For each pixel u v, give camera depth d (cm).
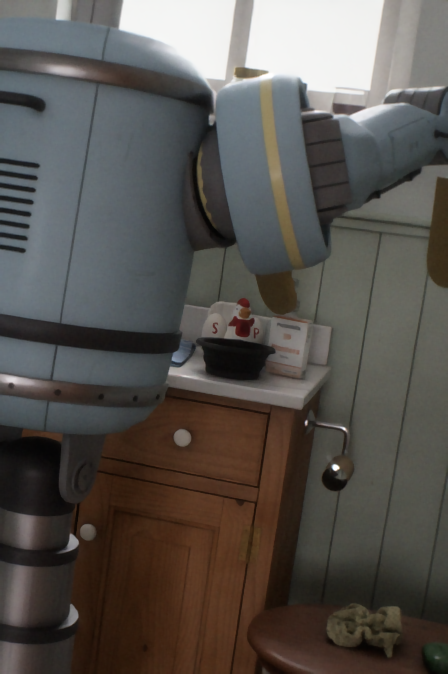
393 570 251.8
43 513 151.8
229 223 139.4
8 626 153.2
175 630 230.5
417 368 244.6
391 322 245.0
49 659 154.5
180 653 231.2
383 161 149.4
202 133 141.1
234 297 254.2
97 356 136.2
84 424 139.3
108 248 134.0
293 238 134.1
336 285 247.3
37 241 132.9
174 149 136.5
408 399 246.0
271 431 219.2
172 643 231.1
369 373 247.7
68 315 134.2
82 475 151.3
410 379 245.5
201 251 255.0
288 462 221.6
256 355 222.1
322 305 248.7
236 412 220.9
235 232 134.9
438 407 244.4
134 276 136.0
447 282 203.7
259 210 132.7
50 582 153.3
